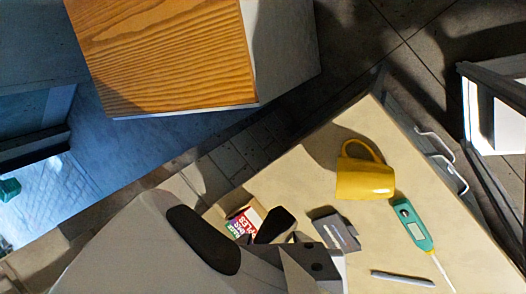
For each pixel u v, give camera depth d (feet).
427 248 1.735
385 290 2.096
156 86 3.000
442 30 3.608
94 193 10.458
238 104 2.644
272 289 0.259
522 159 3.706
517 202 3.921
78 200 11.450
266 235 0.824
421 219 1.752
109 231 0.271
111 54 3.161
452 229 1.681
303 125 5.120
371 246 2.009
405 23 3.775
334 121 1.790
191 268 0.237
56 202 12.799
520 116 2.928
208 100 2.721
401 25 3.806
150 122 7.224
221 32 2.365
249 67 2.378
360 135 1.741
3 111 6.979
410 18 3.726
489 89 2.311
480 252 1.651
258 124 4.251
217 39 2.410
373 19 3.941
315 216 2.153
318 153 1.934
